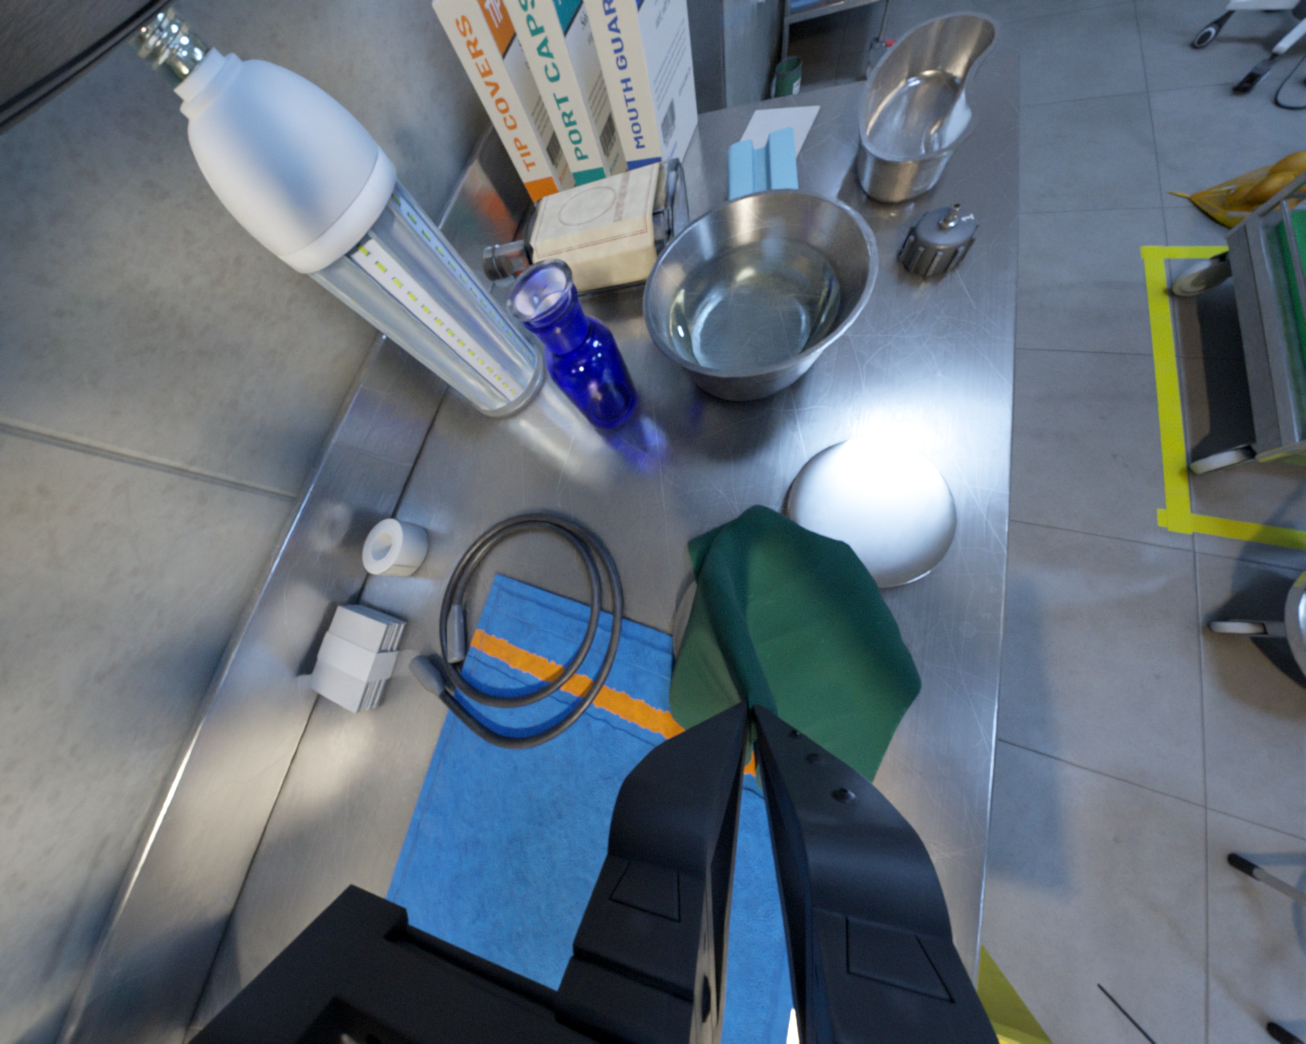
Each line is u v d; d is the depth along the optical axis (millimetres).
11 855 168
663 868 52
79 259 157
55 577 168
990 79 257
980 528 182
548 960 185
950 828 155
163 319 184
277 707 260
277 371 234
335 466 267
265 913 247
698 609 174
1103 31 1164
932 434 202
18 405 150
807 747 79
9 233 140
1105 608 770
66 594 172
